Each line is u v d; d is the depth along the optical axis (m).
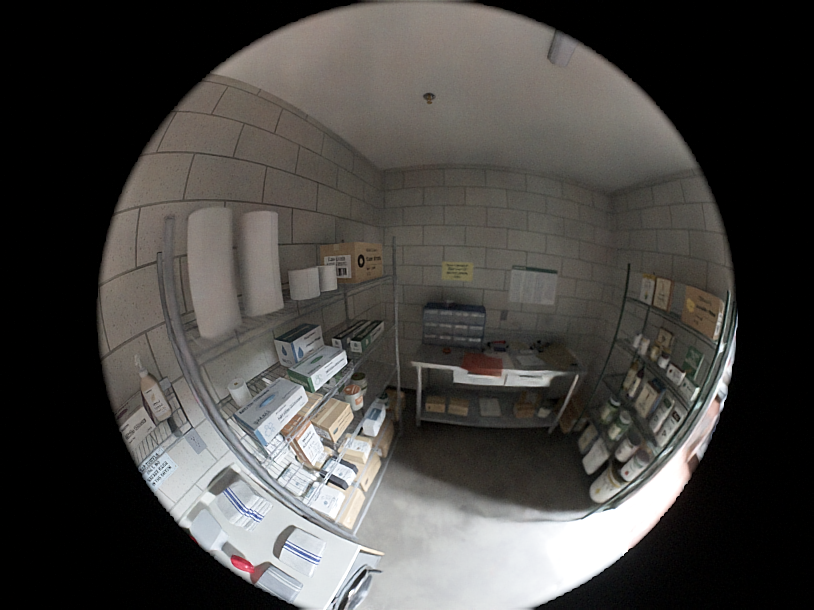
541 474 1.097
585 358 1.724
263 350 0.728
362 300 1.703
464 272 1.816
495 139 0.978
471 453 1.493
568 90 0.244
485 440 1.629
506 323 1.863
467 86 0.475
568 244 1.471
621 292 1.223
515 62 0.211
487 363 1.482
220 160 0.303
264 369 0.727
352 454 0.913
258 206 0.588
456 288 1.884
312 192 0.901
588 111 0.311
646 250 0.791
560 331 1.734
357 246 0.866
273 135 0.484
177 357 0.282
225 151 0.301
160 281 0.209
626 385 0.809
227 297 0.292
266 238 0.385
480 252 1.728
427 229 1.778
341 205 1.206
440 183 1.607
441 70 0.373
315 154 0.812
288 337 0.762
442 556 0.539
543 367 1.358
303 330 0.848
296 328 0.869
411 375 2.310
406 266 1.935
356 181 1.316
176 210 0.213
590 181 1.107
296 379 0.621
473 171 1.495
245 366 0.618
